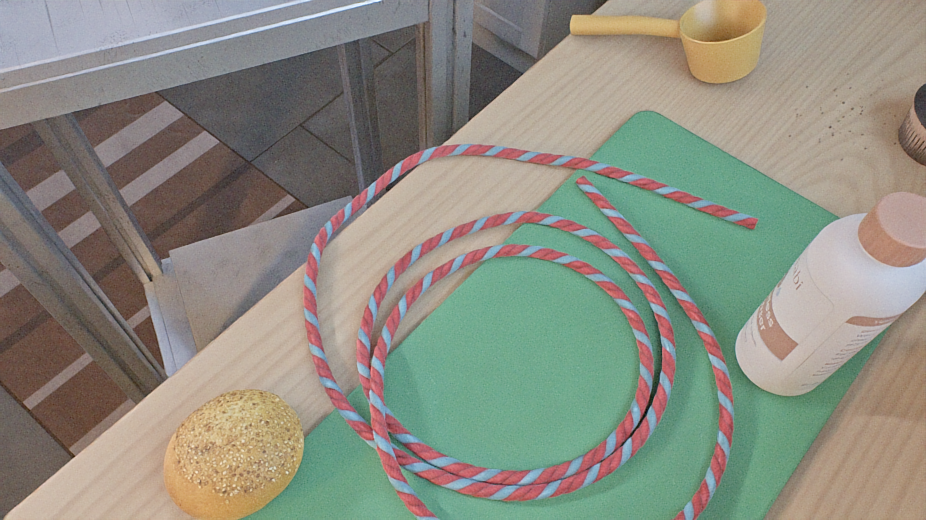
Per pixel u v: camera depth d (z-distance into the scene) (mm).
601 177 561
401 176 1666
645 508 440
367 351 479
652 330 498
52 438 1354
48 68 558
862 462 463
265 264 1245
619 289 504
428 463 449
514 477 438
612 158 570
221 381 478
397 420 455
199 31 580
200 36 584
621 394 475
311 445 453
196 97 1764
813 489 454
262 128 1724
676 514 439
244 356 487
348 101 1214
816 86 619
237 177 1643
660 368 484
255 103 1760
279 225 1284
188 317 1193
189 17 580
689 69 626
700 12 613
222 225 1580
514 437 459
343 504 436
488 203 553
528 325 497
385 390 472
